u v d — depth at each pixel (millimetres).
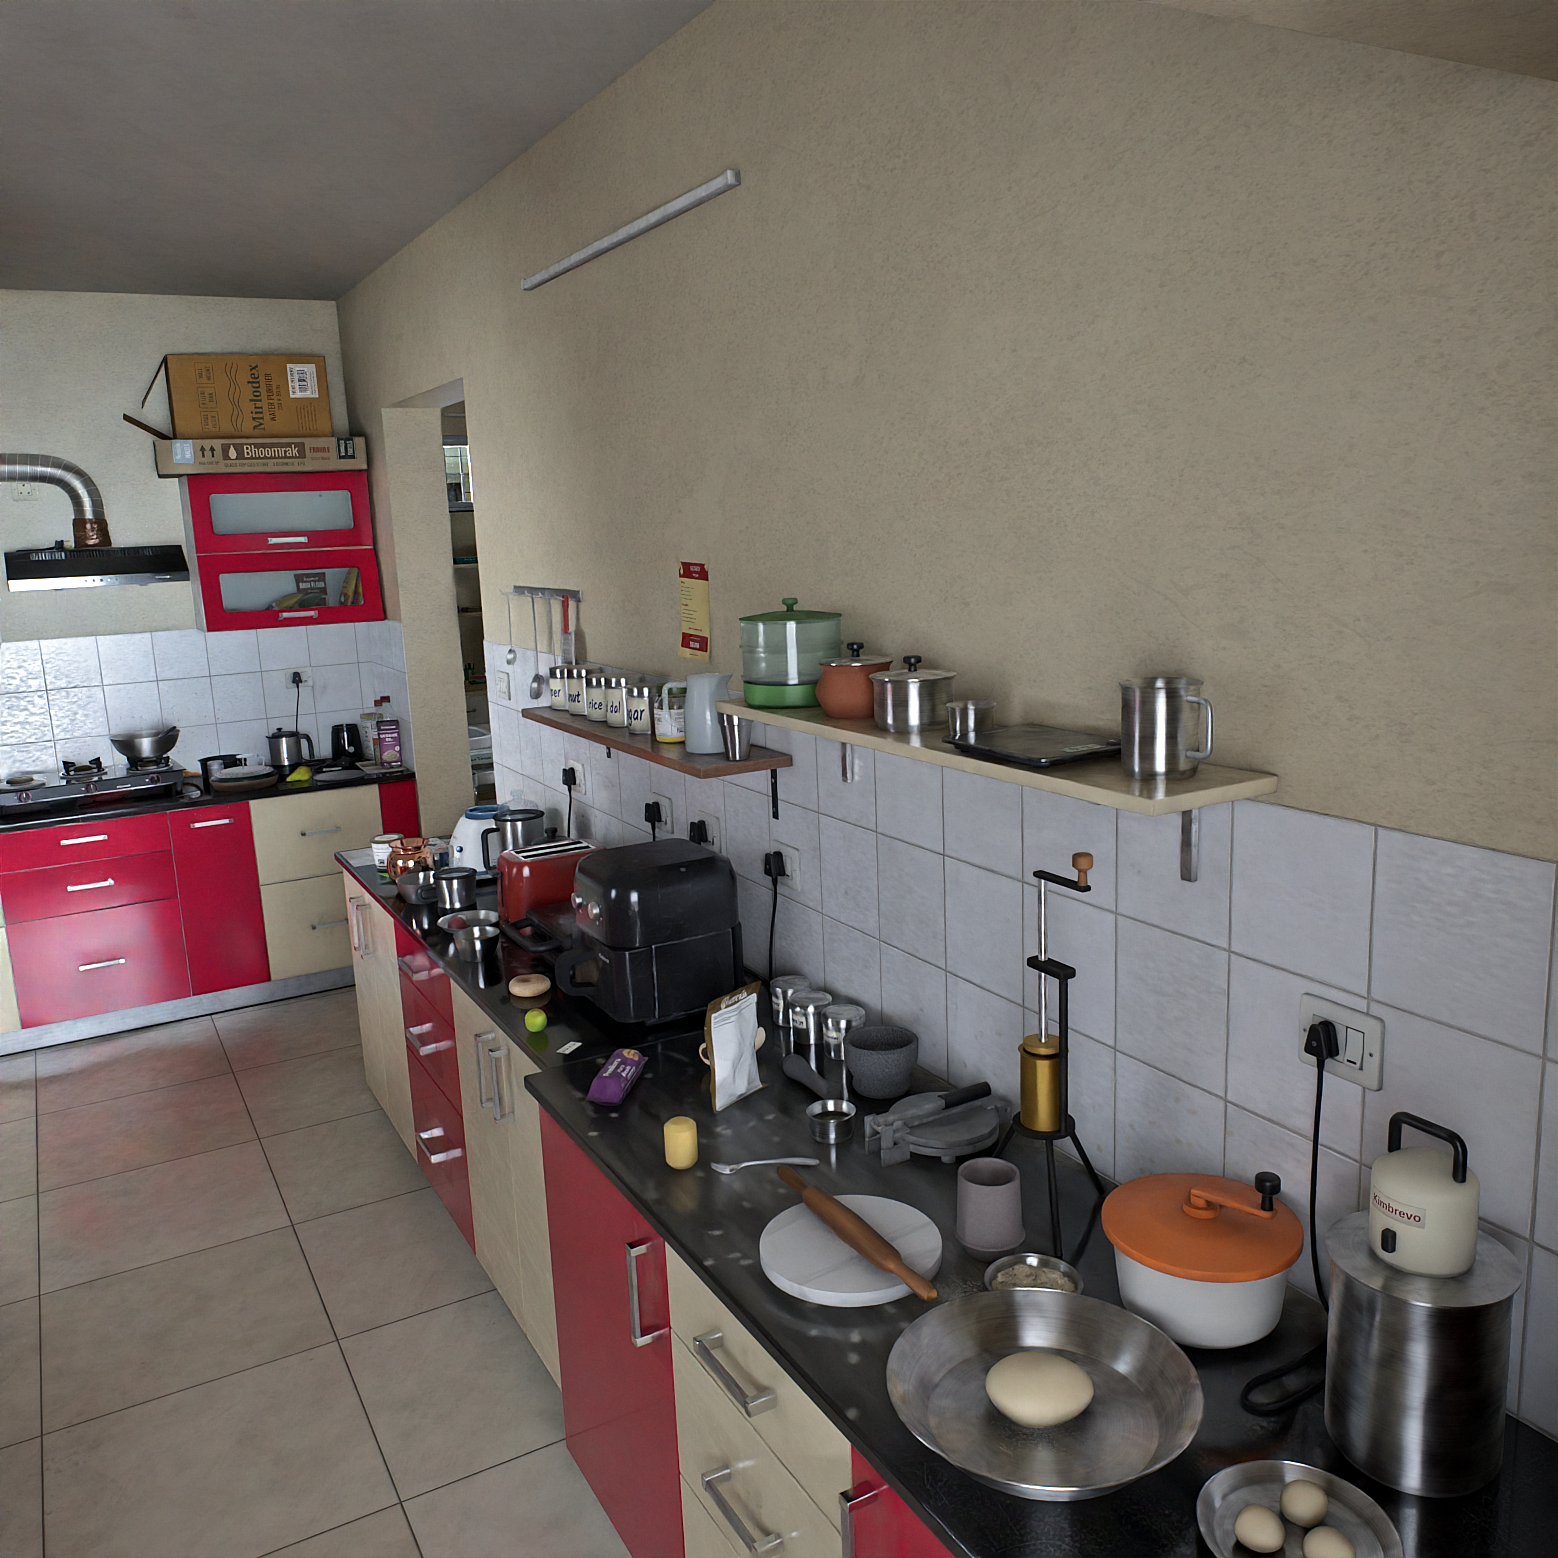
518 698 4046
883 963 2387
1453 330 1305
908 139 2022
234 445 5020
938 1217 1830
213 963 5091
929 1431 1392
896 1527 1409
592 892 2552
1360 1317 1290
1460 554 1329
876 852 2359
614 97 2913
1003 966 2074
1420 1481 1278
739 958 2643
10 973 4757
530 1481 2574
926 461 2088
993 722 1906
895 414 2145
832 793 2467
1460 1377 1251
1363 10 928
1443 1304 1235
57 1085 4553
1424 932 1415
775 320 2436
